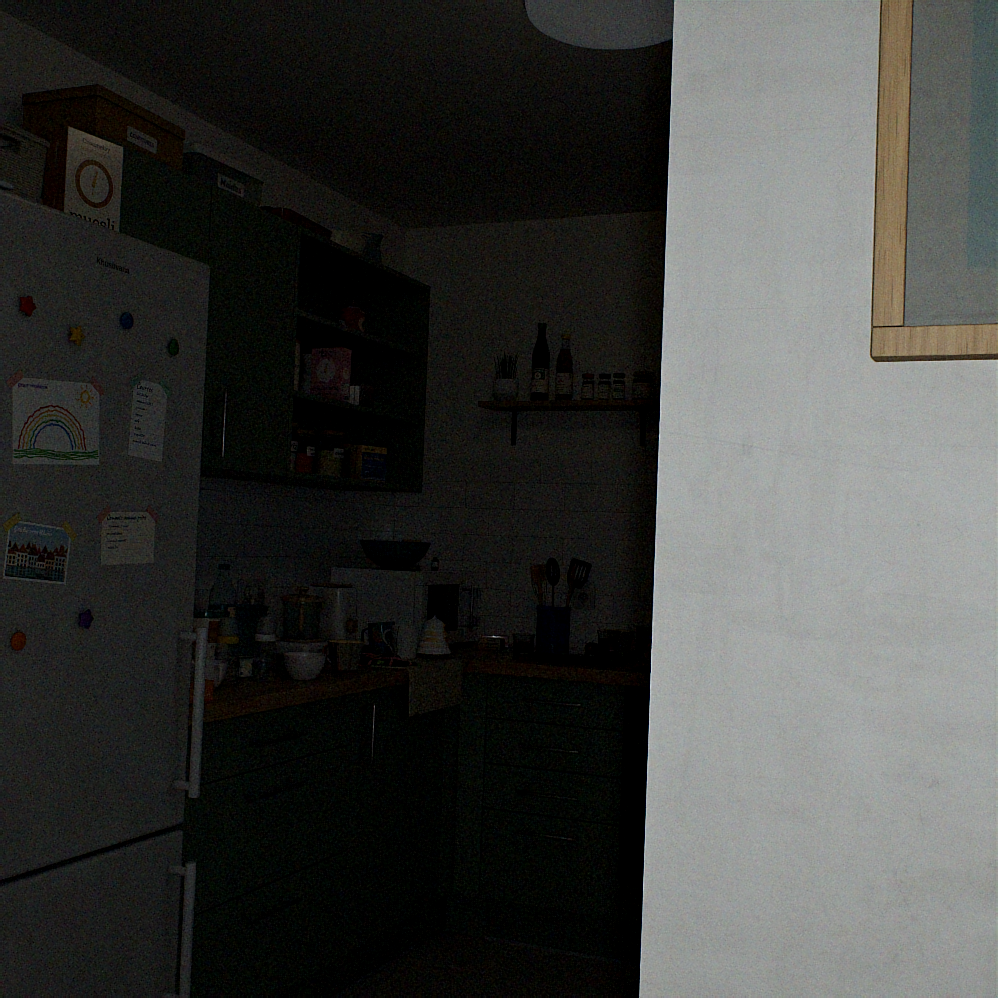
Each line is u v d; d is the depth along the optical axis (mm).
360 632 4116
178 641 2466
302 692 3004
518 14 2787
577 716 3784
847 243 672
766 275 689
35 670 2109
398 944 3732
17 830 2079
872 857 652
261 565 3904
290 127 3626
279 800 2992
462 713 3938
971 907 631
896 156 644
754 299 691
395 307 4272
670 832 695
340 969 3412
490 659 3916
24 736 2089
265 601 3865
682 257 709
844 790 659
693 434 701
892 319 641
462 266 4665
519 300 4565
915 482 652
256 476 3493
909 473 654
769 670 678
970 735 635
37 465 2102
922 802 643
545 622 4243
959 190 638
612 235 4432
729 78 703
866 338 666
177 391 2445
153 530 2386
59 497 2152
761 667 680
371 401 4084
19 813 2082
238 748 2829
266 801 2940
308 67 3153
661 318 4344
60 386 2147
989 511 637
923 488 650
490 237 4624
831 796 662
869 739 655
